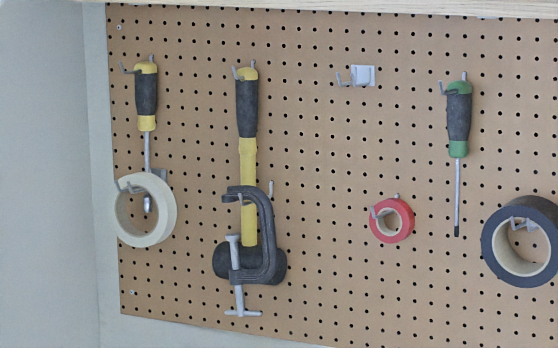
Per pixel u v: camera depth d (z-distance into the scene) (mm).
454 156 2048
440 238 2121
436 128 2090
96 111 2401
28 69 2272
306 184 2211
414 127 2107
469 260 2106
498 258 2029
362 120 2144
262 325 2299
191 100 2280
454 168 2089
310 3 1947
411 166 2121
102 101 2391
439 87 2076
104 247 2448
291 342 2307
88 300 2454
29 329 2327
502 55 2021
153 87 2281
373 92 2127
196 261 2336
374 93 2127
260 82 2215
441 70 2069
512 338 2098
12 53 2236
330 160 2183
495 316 2104
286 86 2194
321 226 2213
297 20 2164
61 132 2355
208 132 2277
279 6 1970
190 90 2278
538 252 2053
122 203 2330
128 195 2374
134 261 2395
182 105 2290
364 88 2133
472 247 2100
